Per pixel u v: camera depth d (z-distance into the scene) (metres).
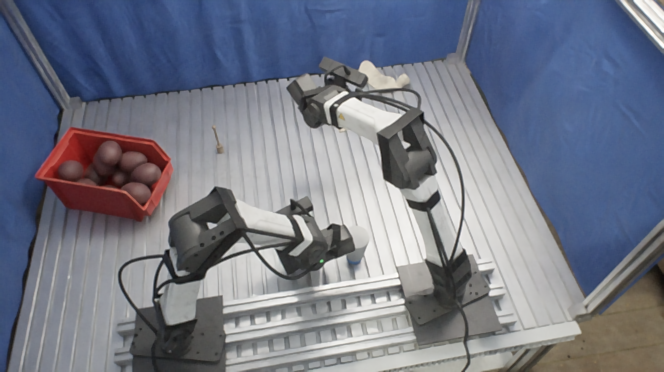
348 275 1.230
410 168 0.941
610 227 1.073
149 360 1.068
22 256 1.231
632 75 0.951
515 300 1.192
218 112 1.572
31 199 1.324
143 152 1.349
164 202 1.376
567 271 1.239
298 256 0.972
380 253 1.268
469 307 1.142
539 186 1.344
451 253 1.001
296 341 1.130
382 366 1.100
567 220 1.250
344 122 1.043
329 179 1.412
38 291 1.212
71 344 1.124
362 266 1.245
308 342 1.129
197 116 1.561
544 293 1.203
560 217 1.281
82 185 1.219
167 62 1.541
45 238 1.292
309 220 0.997
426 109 1.583
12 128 1.280
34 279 1.221
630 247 1.020
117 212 1.314
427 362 1.124
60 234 1.299
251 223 0.831
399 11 1.550
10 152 1.245
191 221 0.823
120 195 1.237
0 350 1.089
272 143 1.494
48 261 1.251
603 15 1.007
